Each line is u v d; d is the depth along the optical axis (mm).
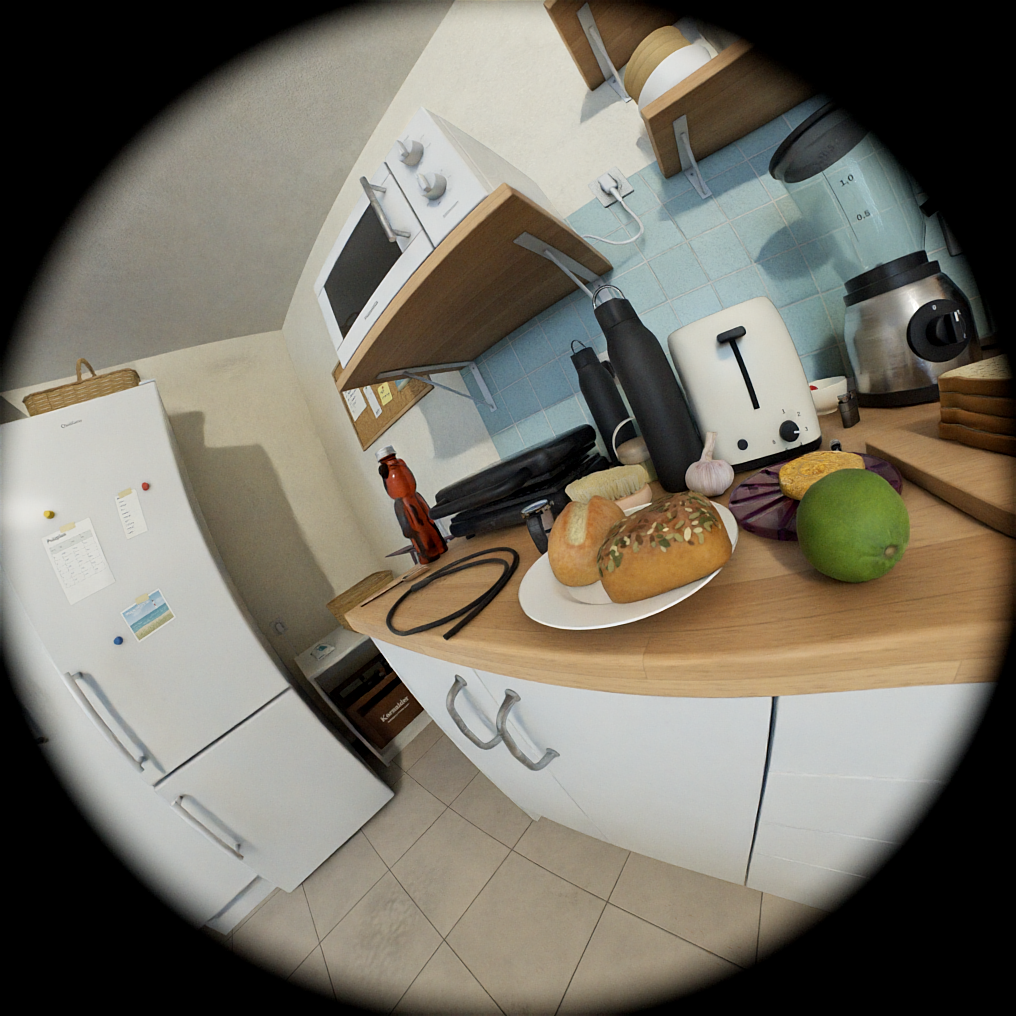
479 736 458
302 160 593
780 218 295
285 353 1540
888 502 78
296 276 1179
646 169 378
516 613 280
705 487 288
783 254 325
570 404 740
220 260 778
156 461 604
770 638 115
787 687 104
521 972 264
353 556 1680
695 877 343
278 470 1446
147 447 583
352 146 635
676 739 194
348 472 1568
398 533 1482
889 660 67
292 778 660
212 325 1077
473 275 402
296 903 448
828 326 332
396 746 1170
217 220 609
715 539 156
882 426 195
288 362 1552
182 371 1056
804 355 385
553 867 502
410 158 271
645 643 167
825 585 116
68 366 573
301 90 370
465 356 777
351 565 1658
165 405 986
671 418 329
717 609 158
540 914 383
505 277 445
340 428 1449
